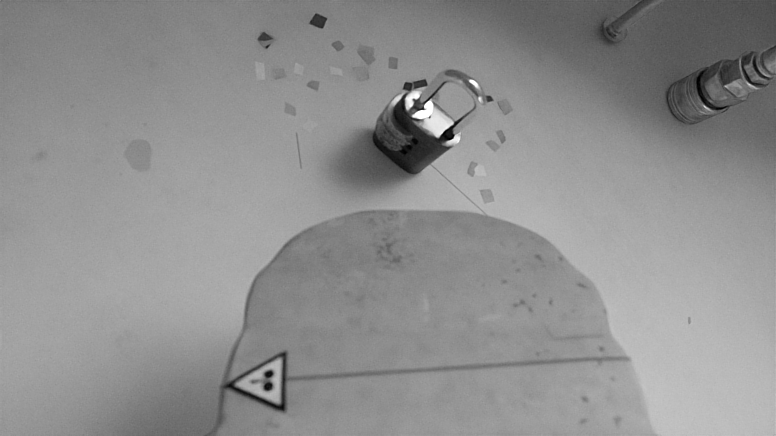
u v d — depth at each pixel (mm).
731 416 282
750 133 327
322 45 254
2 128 207
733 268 302
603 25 302
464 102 271
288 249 146
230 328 217
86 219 209
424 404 108
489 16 286
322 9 258
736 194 314
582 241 276
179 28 235
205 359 212
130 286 209
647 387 270
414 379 111
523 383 111
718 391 283
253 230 228
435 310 128
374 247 147
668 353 278
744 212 313
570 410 107
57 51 218
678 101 304
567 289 133
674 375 276
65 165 211
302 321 125
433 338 121
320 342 120
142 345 207
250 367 114
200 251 220
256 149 235
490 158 269
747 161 322
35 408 192
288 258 144
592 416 106
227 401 108
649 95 309
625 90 304
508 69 283
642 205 292
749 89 274
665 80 315
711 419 278
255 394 108
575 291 133
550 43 295
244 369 113
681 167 305
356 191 245
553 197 276
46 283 201
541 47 293
